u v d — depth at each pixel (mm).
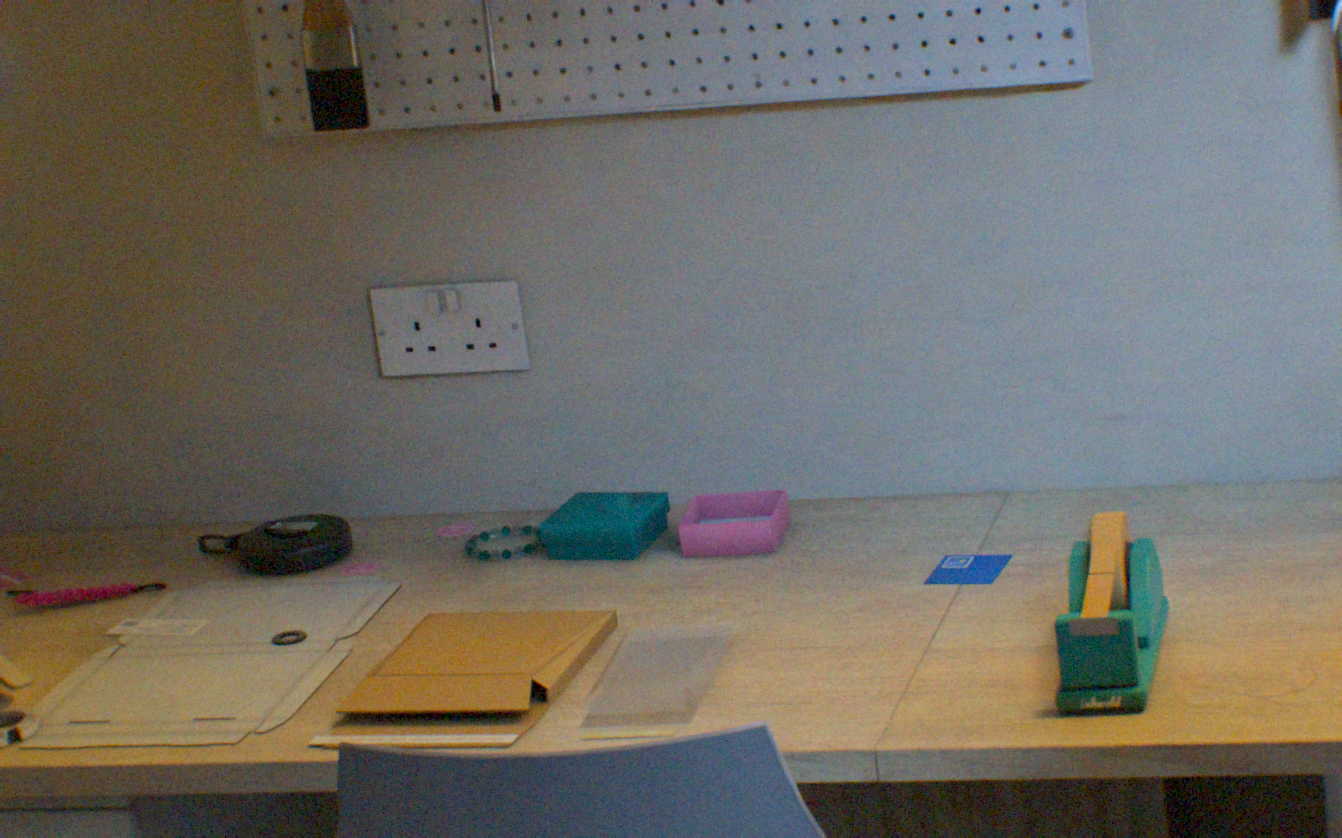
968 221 3288
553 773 2719
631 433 3433
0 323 3567
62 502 3609
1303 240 3216
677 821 2731
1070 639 2799
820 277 3339
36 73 3477
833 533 3298
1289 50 3169
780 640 3053
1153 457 3310
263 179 3450
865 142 3290
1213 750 2732
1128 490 3308
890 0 3218
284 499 3546
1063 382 3311
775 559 3251
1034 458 3339
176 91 3446
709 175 3337
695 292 3374
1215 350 3266
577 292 3404
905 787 3372
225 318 3504
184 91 3444
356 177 3426
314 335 3485
